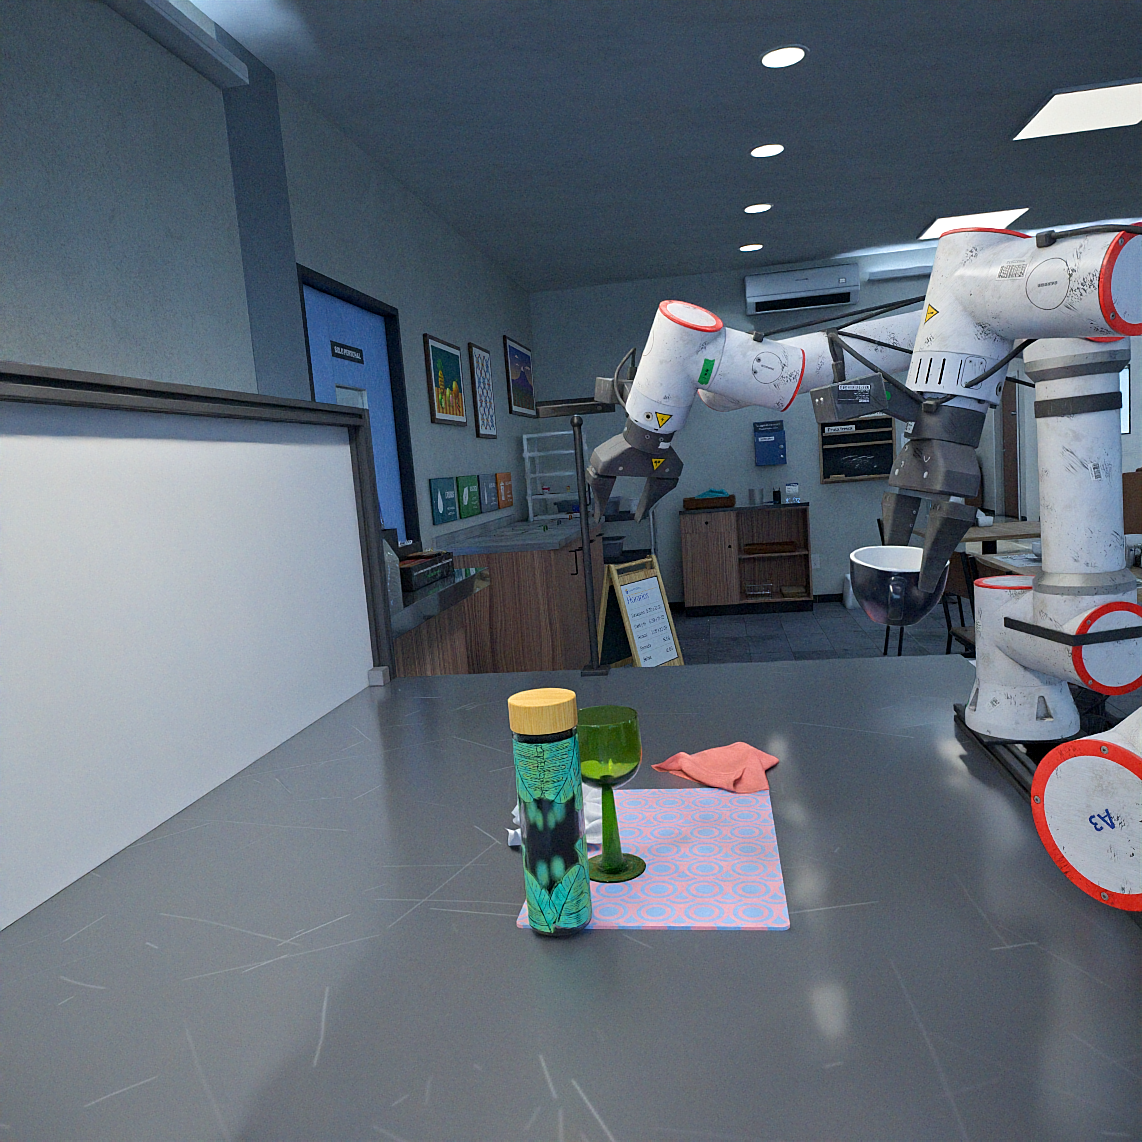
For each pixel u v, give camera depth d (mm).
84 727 1137
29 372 1027
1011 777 1169
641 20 2995
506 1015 764
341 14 2804
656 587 4723
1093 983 743
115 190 2270
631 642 4438
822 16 3067
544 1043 722
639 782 1291
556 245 5939
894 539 849
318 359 3514
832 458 7244
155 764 1272
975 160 4819
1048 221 6376
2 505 1028
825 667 1876
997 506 13966
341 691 1896
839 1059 676
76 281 2110
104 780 1167
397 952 879
